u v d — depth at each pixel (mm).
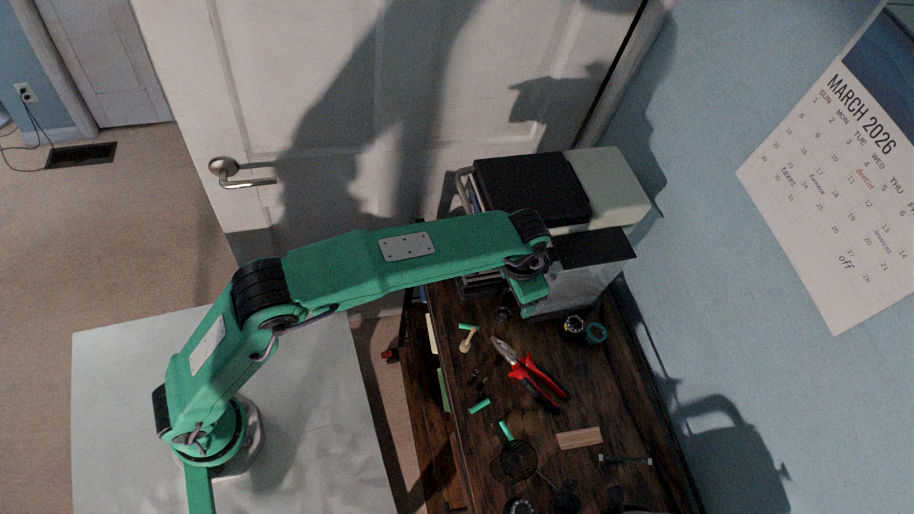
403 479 1600
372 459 910
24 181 2023
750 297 743
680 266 902
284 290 500
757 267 724
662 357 981
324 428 930
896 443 509
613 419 941
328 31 820
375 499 872
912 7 434
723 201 780
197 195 2113
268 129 976
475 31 885
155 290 1841
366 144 1088
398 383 1779
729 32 717
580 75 1030
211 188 1079
